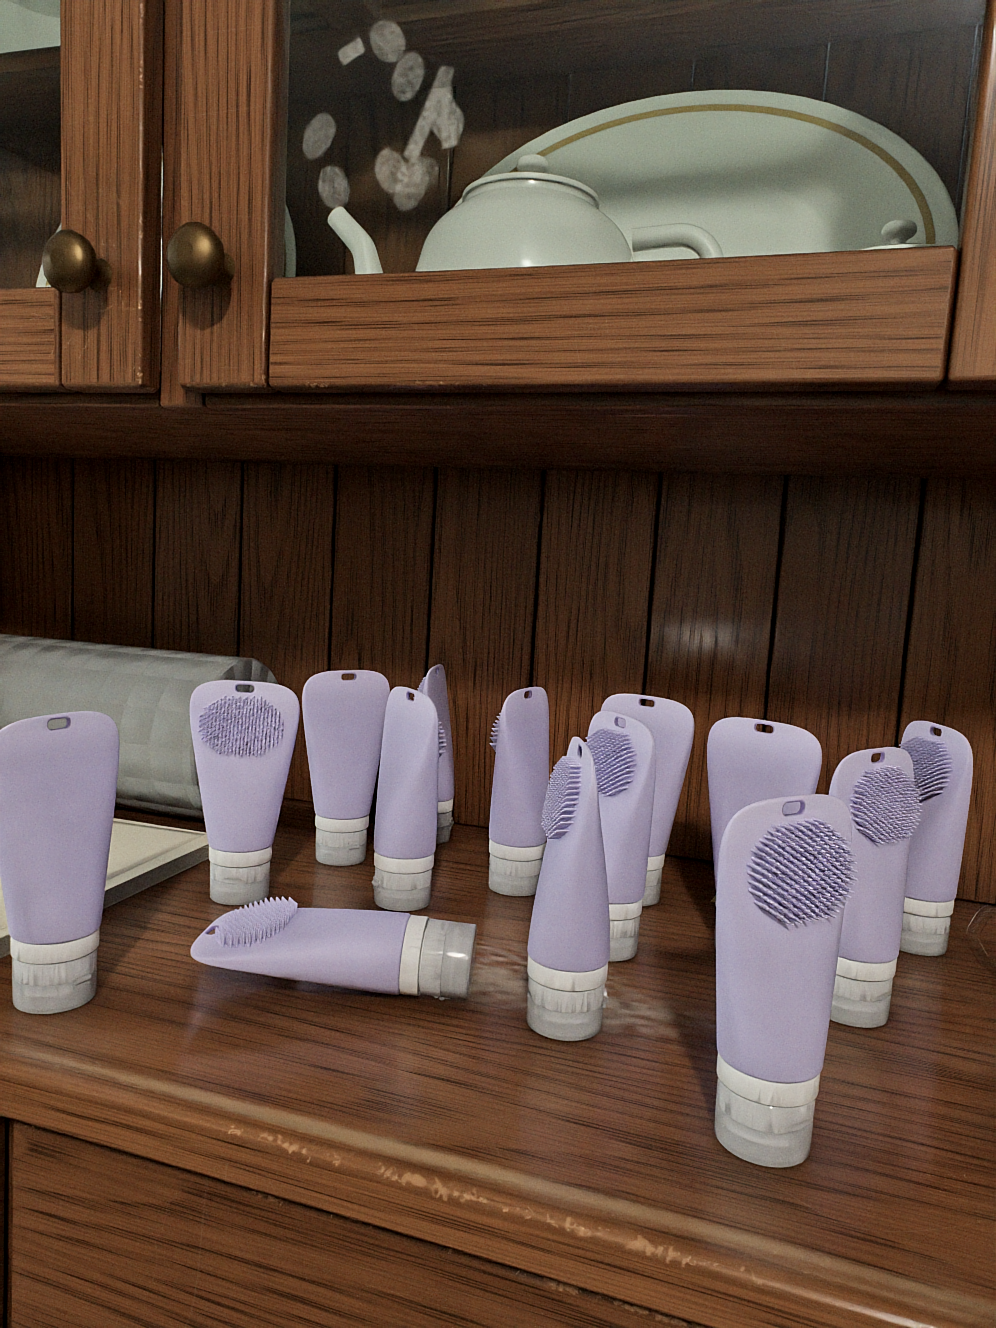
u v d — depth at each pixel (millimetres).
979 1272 320
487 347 456
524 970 533
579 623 768
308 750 684
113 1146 394
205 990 487
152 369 528
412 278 465
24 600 947
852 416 444
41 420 636
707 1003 505
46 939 447
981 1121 409
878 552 692
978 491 668
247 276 493
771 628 723
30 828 438
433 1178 352
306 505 837
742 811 355
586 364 442
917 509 682
